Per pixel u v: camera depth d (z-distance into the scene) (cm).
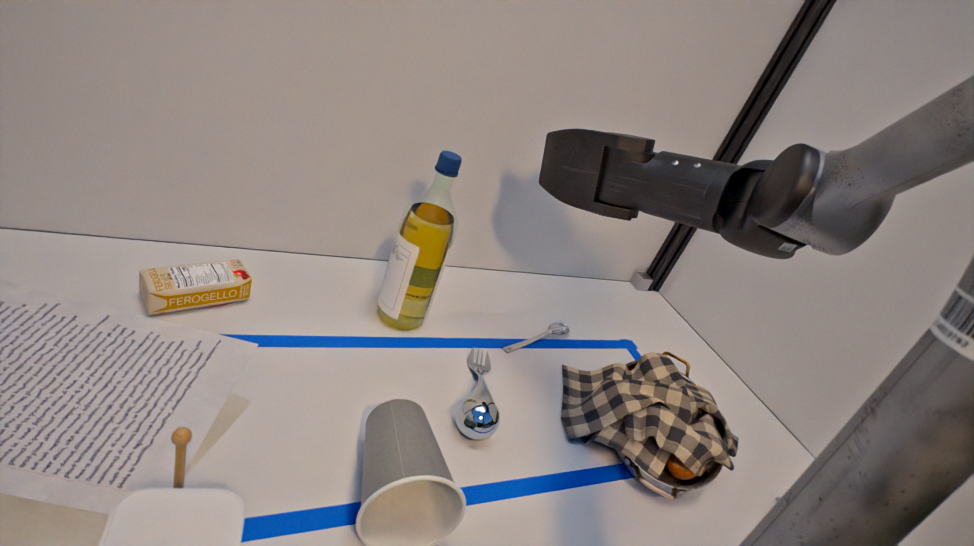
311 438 50.6
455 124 71.4
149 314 55.4
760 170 44.6
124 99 55.8
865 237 36.5
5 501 37.2
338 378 58.0
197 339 55.5
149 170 60.9
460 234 83.0
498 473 54.9
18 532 36.0
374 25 60.4
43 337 49.2
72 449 41.8
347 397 56.2
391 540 44.6
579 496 56.1
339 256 84.1
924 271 66.6
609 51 73.2
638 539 54.1
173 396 48.9
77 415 44.2
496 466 55.5
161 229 65.5
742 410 80.8
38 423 42.5
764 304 85.7
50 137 55.4
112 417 45.2
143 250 63.9
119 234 64.0
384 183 72.9
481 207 81.3
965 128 25.8
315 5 57.1
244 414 50.2
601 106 78.2
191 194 64.3
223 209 66.9
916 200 67.9
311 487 46.5
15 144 54.6
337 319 65.9
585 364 76.5
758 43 81.6
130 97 55.9
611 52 73.4
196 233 67.5
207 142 61.4
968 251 62.8
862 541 22.7
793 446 77.6
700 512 60.2
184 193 63.9
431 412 58.6
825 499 23.6
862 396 72.0
